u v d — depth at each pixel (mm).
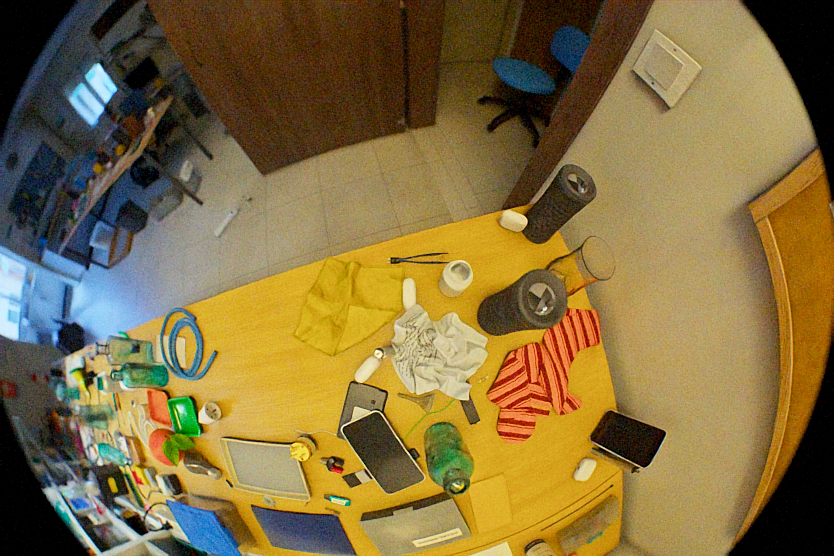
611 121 253
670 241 218
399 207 1340
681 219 189
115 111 1114
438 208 1335
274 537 240
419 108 1377
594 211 372
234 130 1023
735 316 106
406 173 1416
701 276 168
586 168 355
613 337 381
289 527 253
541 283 259
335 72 957
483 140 1510
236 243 1300
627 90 193
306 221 1328
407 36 875
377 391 367
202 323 411
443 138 1513
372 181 1402
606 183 320
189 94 1528
